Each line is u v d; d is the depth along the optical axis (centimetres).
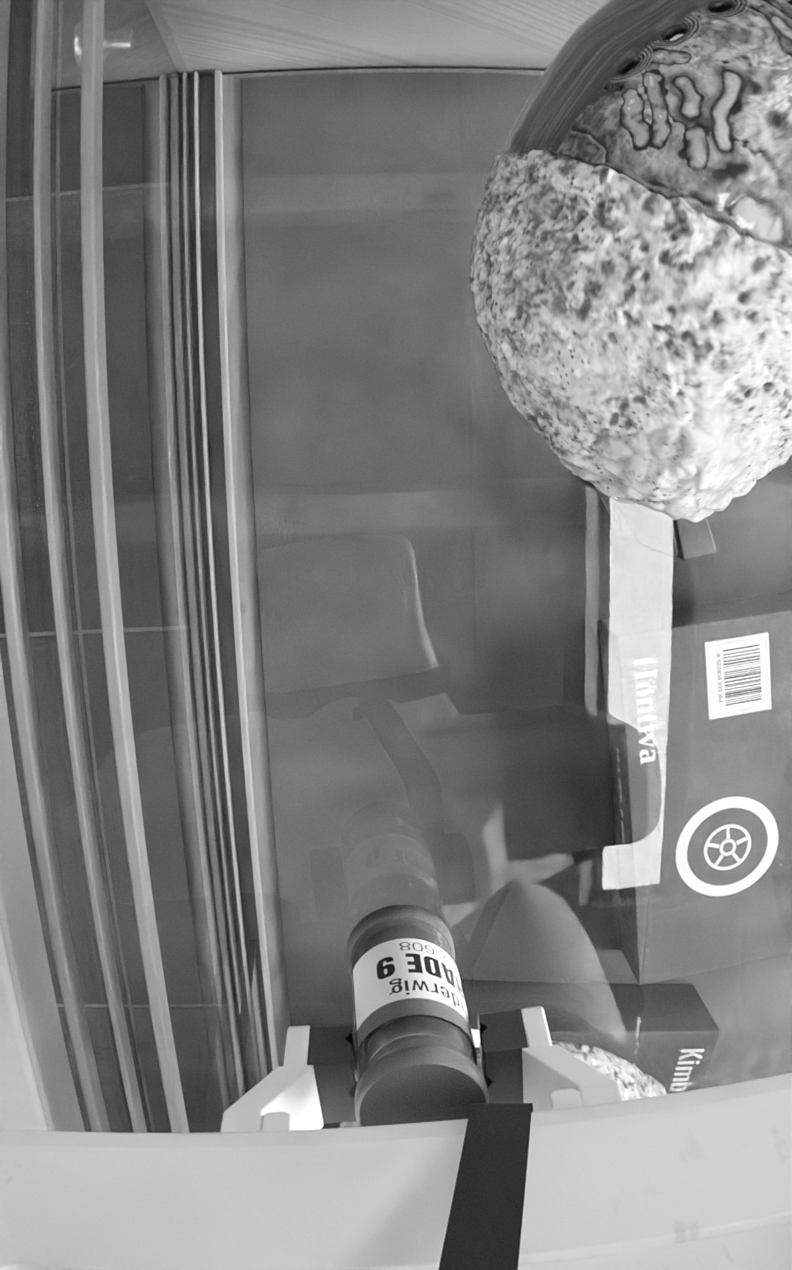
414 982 23.5
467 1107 20.8
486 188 23.2
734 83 19.8
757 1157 16.5
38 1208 16.5
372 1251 15.5
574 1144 17.6
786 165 19.9
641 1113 18.1
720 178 19.9
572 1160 17.2
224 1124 19.9
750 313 20.4
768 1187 15.8
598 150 20.3
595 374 21.5
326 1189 17.0
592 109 20.6
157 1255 15.5
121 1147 18.1
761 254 20.0
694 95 19.9
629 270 20.3
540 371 22.0
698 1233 15.1
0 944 27.0
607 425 22.2
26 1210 16.4
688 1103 18.2
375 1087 20.5
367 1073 20.9
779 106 19.8
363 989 24.1
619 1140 17.5
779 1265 14.3
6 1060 27.7
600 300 20.7
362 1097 20.6
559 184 20.4
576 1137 17.7
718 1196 15.8
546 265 20.9
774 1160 16.4
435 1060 20.5
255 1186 17.1
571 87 21.4
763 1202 15.5
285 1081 21.3
